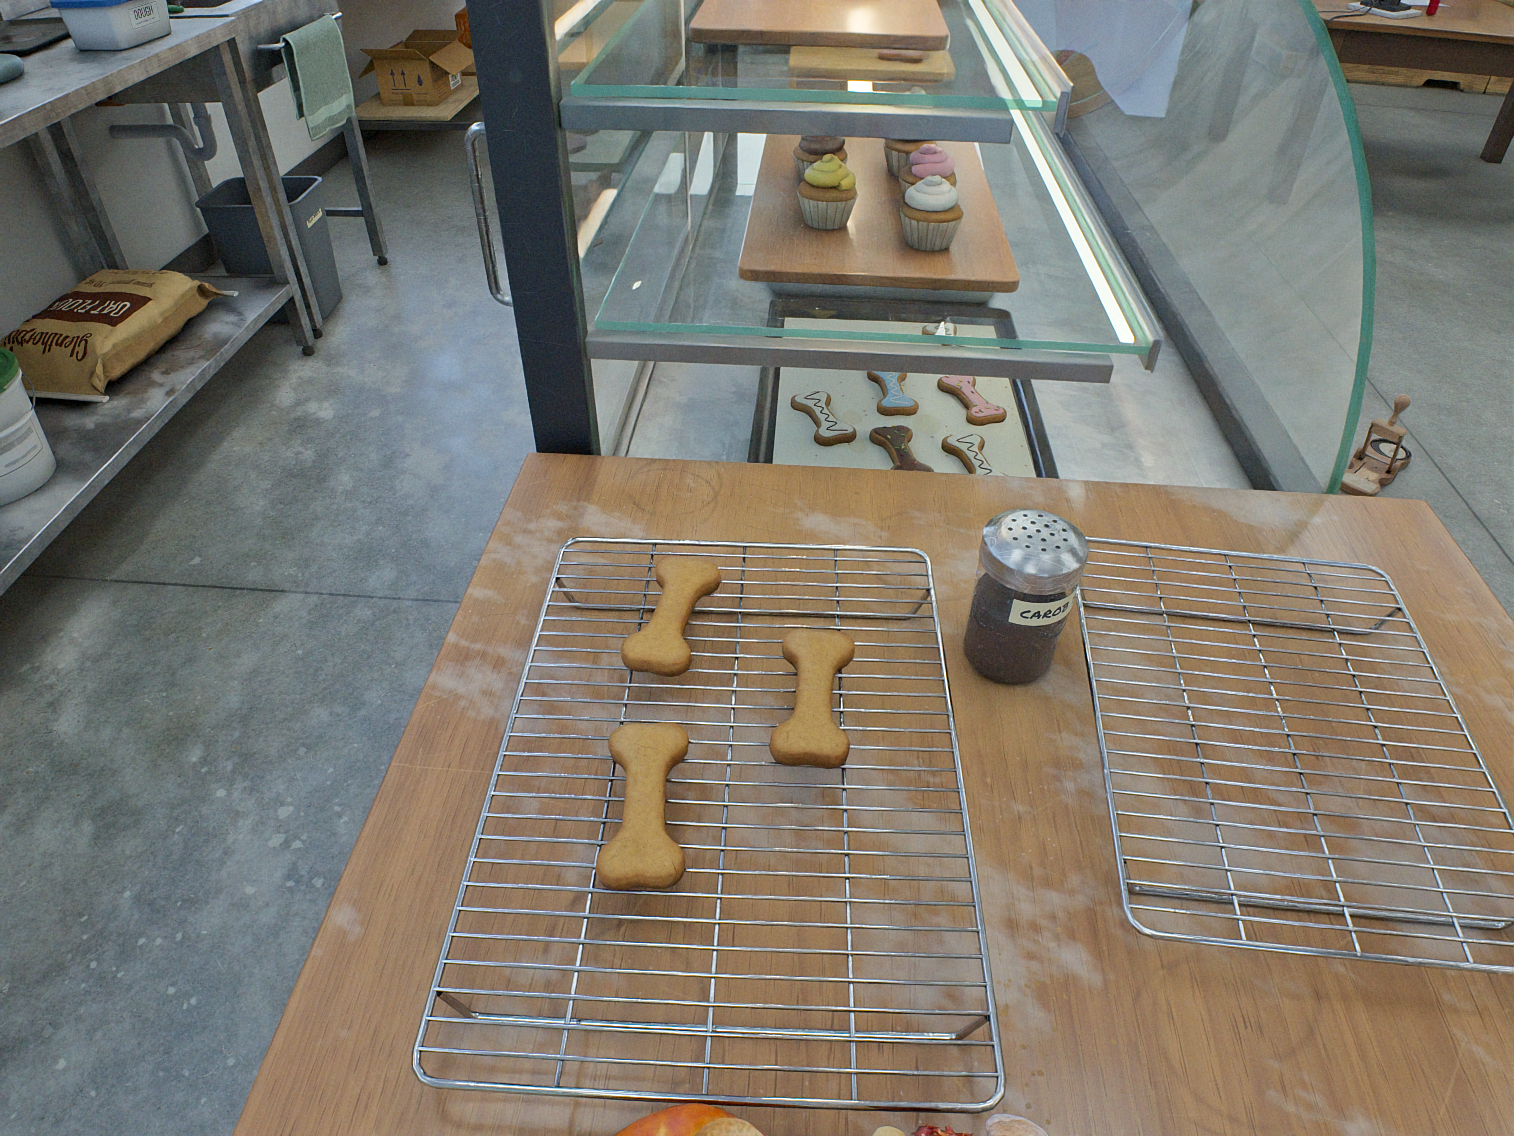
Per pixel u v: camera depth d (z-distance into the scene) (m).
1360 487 2.262
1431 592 0.668
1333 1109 0.405
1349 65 5.421
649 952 0.463
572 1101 0.409
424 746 0.557
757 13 0.749
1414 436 2.489
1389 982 0.450
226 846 1.513
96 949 1.371
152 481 2.272
